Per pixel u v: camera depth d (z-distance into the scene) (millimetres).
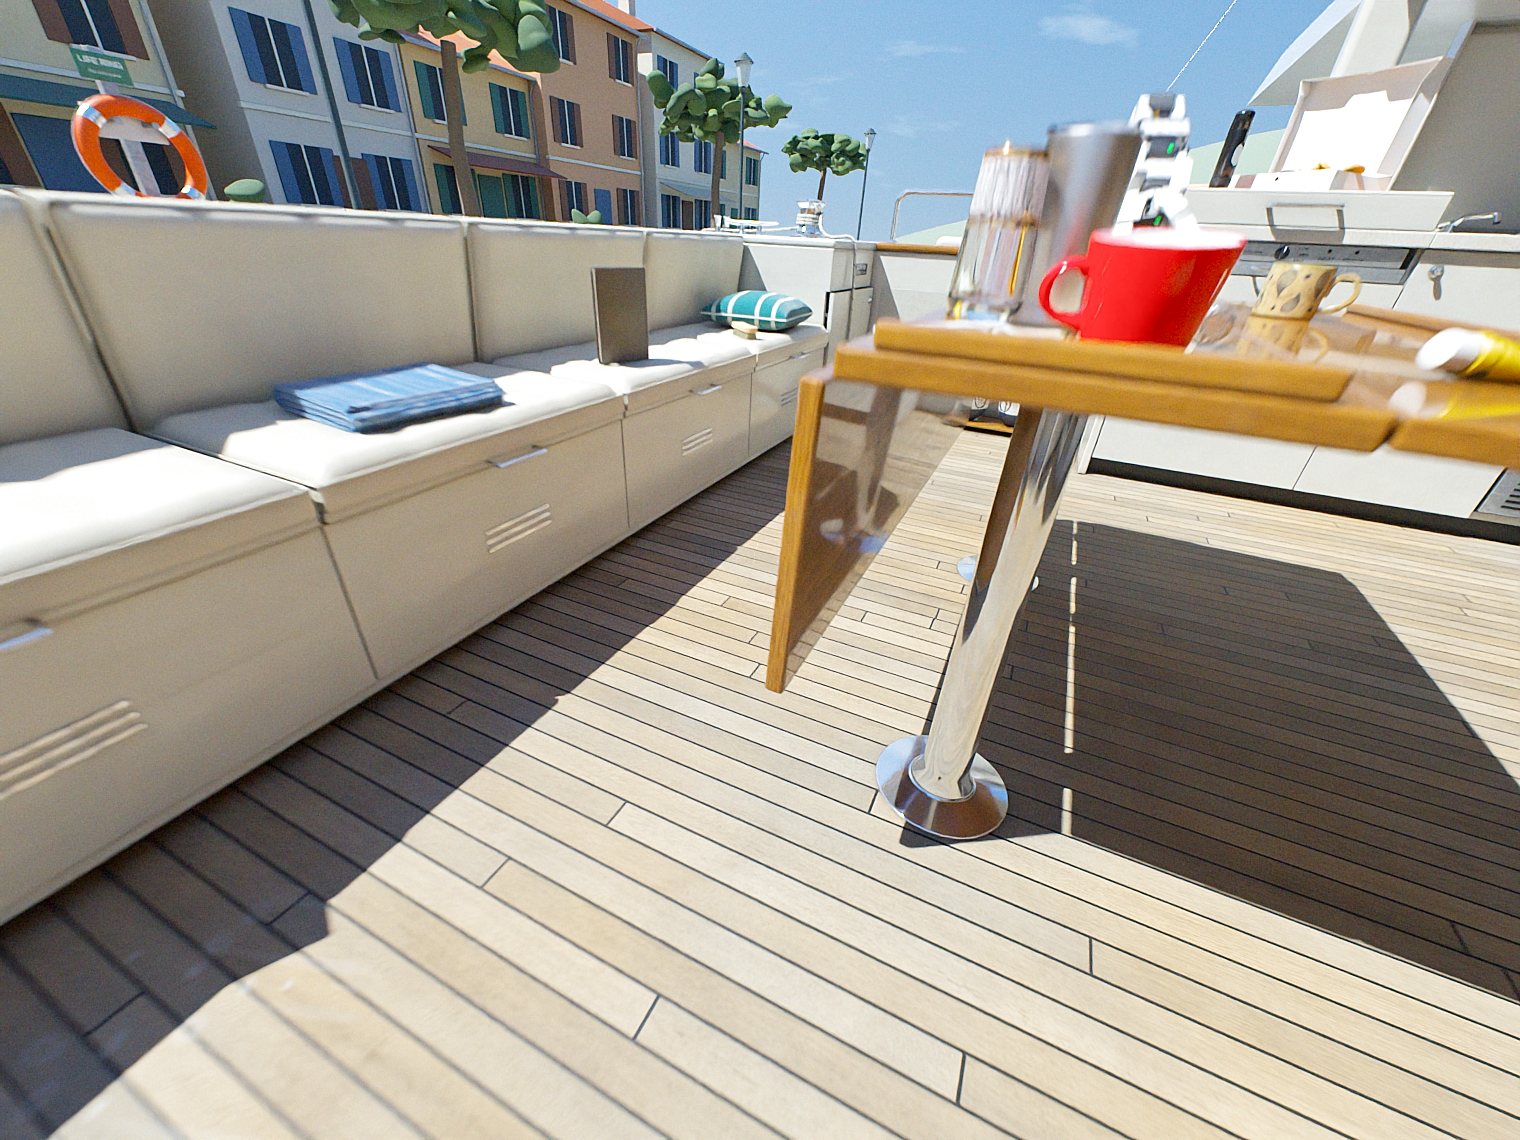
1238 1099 645
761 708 1145
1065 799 989
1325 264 1882
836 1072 649
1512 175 2053
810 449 529
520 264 1592
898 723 1127
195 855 831
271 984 697
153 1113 593
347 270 1220
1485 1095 659
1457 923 833
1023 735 1115
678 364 1681
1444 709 1241
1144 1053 679
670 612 1419
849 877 849
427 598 1114
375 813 903
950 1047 675
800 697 1178
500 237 1508
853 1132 606
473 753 1014
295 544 880
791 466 546
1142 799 997
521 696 1142
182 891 787
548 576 1404
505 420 1165
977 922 801
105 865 813
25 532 658
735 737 1076
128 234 923
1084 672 1292
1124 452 2356
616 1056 652
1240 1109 638
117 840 783
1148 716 1178
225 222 1023
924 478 1256
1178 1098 644
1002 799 973
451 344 1499
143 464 845
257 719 897
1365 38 2100
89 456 863
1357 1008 731
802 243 2523
